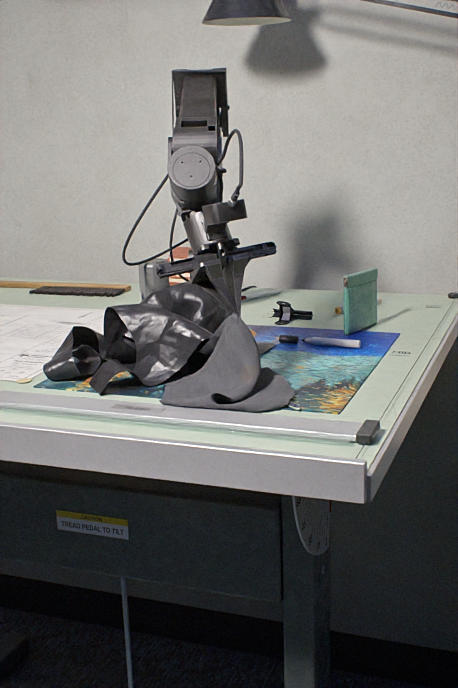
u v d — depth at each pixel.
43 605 2.443
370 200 1.866
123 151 2.032
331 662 2.172
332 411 1.121
